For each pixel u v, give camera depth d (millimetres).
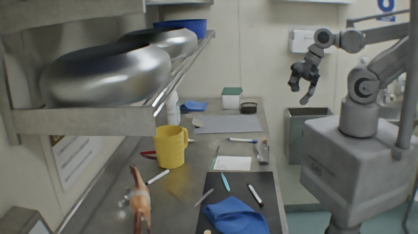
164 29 1262
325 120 1196
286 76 1922
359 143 984
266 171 1125
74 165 840
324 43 993
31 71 643
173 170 1164
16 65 585
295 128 1858
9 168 555
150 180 1083
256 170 1137
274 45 1864
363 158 892
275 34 1841
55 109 522
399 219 1985
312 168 1172
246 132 1468
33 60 649
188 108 1805
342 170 986
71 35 827
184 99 1998
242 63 1919
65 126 531
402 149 894
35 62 658
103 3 452
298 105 1978
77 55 775
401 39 920
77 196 850
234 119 1624
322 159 1099
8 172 551
